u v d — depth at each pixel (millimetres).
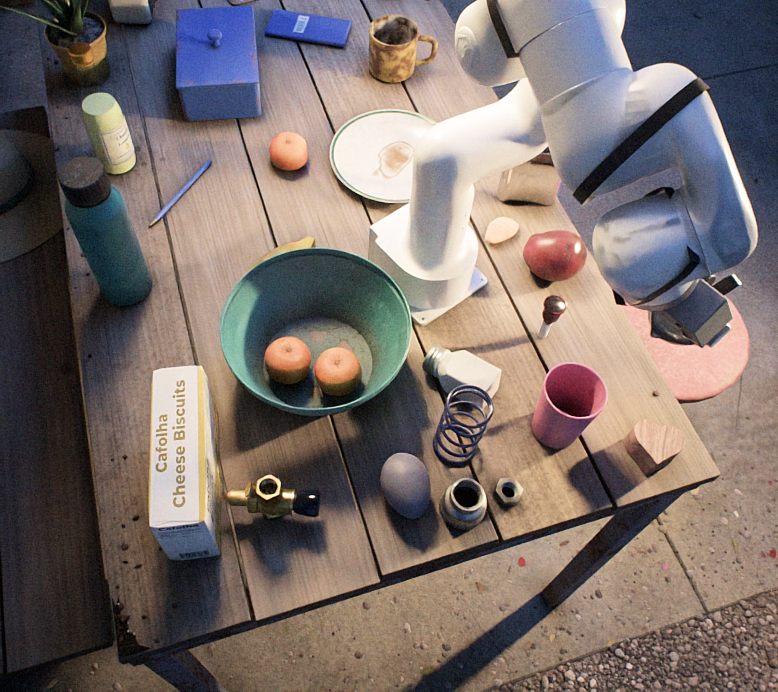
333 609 1553
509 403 991
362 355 1022
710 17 2668
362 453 947
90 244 939
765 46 2587
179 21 1283
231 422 966
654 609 1569
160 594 849
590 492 927
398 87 1321
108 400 978
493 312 1068
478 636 1532
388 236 1040
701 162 567
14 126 1667
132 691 1462
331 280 1024
